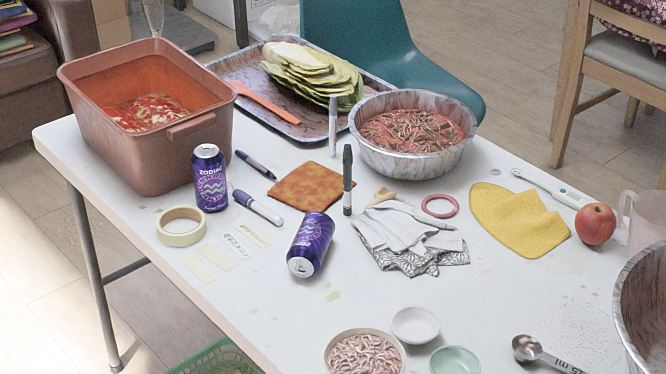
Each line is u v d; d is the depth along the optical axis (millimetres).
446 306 1377
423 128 1675
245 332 1336
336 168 1687
